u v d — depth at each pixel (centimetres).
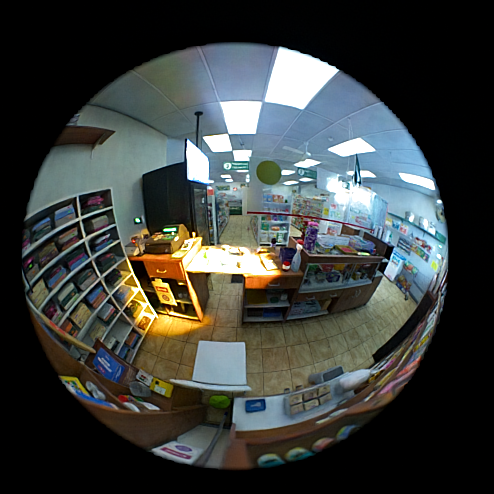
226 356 76.0
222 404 51.9
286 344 116.6
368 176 191.5
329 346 98.5
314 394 26.1
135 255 108.2
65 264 34.1
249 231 527.4
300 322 142.3
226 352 79.2
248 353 111.6
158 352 100.6
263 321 150.0
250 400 31.9
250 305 132.1
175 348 110.8
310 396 25.8
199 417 33.7
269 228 384.6
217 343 86.4
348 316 129.1
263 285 113.2
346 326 115.2
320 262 98.4
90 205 47.7
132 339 89.9
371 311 117.7
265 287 114.3
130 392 20.0
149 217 155.4
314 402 21.5
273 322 148.5
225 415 41.0
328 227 362.2
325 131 103.8
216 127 153.3
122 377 25.3
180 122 113.6
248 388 34.2
